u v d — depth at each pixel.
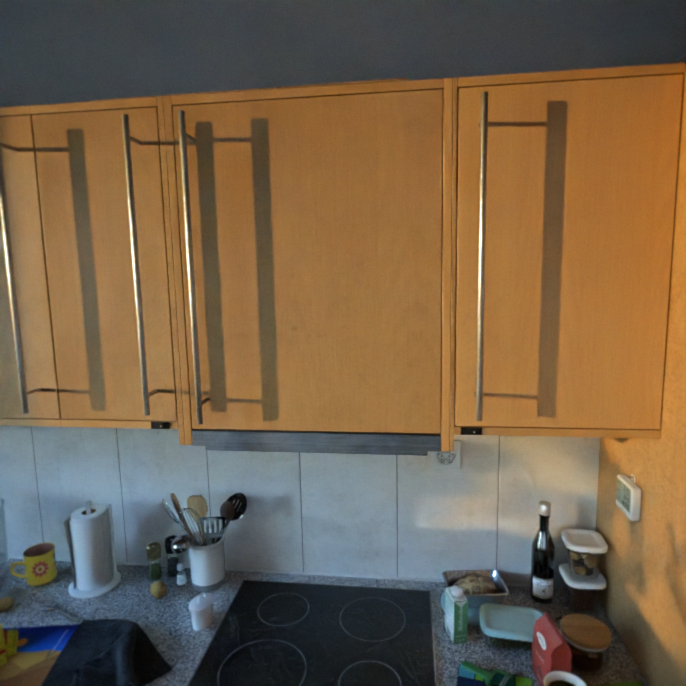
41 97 1.538
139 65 1.489
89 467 1.680
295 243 1.153
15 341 1.203
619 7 1.317
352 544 1.603
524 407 1.140
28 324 1.262
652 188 1.047
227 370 1.214
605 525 1.428
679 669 1.038
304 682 1.194
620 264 1.075
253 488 1.618
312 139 1.117
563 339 1.110
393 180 1.108
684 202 1.016
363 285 1.147
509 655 1.272
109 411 1.267
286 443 1.220
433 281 1.127
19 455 1.706
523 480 1.508
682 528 1.026
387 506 1.572
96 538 1.542
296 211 1.143
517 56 1.363
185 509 1.511
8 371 1.286
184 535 1.518
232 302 1.190
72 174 1.195
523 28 1.352
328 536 1.609
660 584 1.116
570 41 1.342
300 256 1.156
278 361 1.196
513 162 1.073
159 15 1.463
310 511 1.605
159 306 1.213
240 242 1.168
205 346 1.213
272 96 1.115
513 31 1.355
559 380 1.123
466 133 1.077
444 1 1.366
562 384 1.123
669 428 1.076
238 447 1.241
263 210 1.152
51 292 1.243
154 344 1.228
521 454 1.499
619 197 1.057
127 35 1.481
